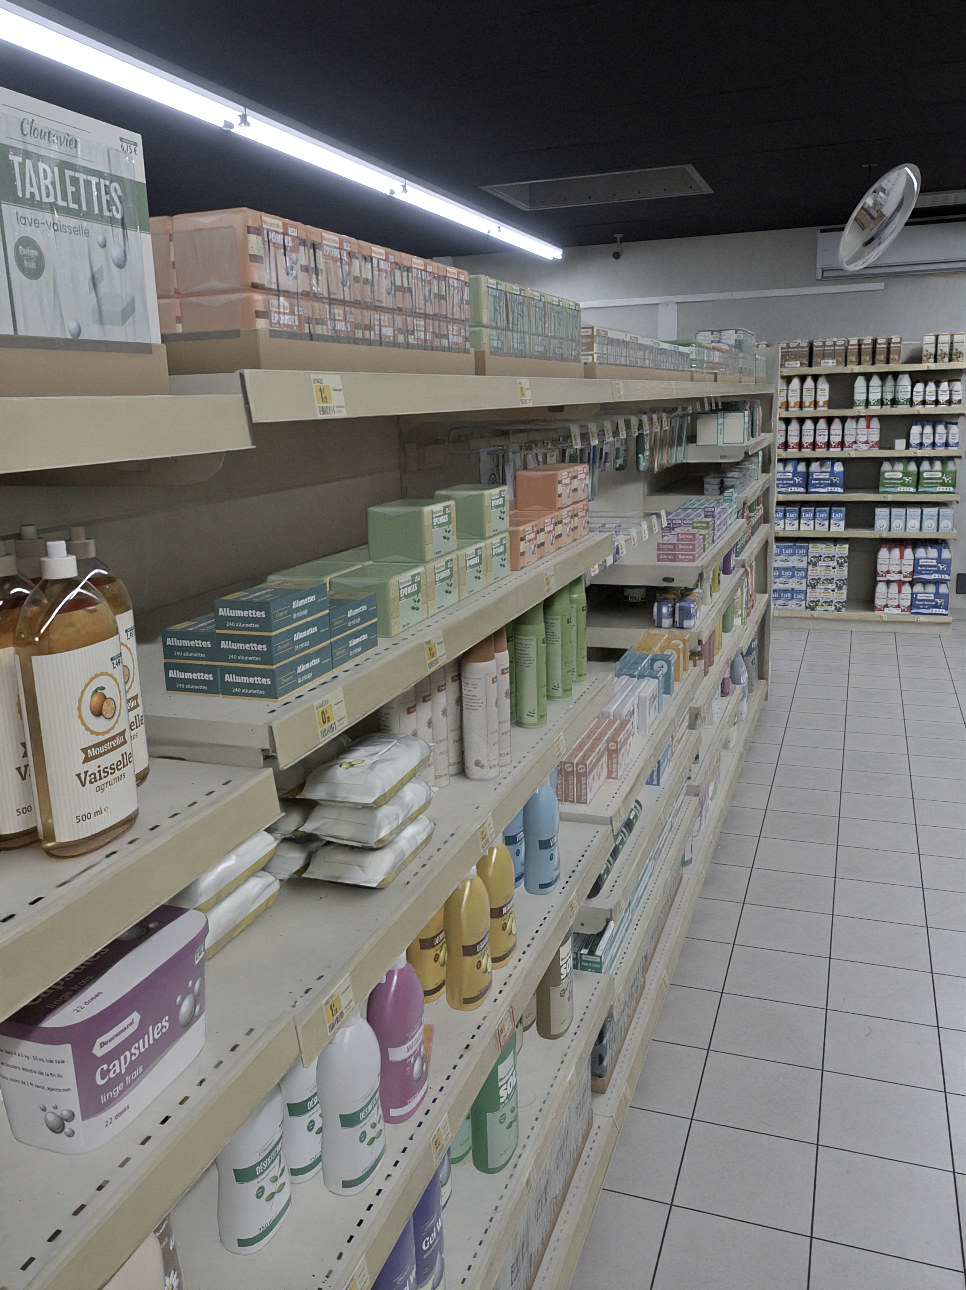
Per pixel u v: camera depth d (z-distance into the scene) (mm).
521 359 1661
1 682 739
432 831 1372
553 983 2089
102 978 823
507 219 7034
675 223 7455
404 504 1343
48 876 724
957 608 8064
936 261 7450
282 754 928
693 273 8186
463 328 1431
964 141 5225
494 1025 1559
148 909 756
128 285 772
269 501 1753
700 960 3347
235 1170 1129
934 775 4865
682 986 3204
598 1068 2529
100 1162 790
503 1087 1734
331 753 1332
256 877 1201
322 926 1177
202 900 1078
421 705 1496
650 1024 2829
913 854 4053
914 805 4525
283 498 1794
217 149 4890
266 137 4332
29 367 682
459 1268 1572
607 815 2279
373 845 1242
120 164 757
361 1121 1225
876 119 4740
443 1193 1673
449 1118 1387
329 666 1080
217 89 3898
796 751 5248
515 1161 1789
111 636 761
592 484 3009
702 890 3817
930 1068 2782
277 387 894
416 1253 1438
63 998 796
